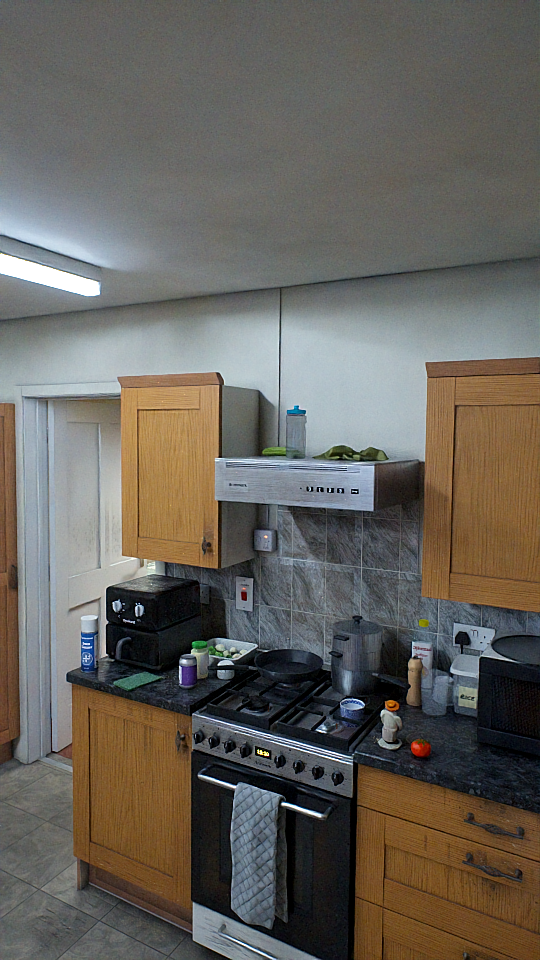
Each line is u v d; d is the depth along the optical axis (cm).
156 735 229.6
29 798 319.0
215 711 217.8
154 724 228.9
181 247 206.0
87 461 380.8
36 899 250.1
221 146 133.3
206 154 137.2
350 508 199.2
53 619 359.5
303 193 158.8
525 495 190.8
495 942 173.0
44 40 97.9
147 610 245.3
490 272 220.9
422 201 163.3
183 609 258.6
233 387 250.6
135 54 101.3
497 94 111.9
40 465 348.8
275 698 233.0
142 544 264.6
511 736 186.7
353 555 250.7
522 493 191.2
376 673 222.5
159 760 229.5
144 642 246.8
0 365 347.0
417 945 184.0
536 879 166.8
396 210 170.0
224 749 211.7
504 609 223.7
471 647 229.1
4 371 345.6
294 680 234.1
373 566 246.9
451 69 104.5
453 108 116.9
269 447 266.9
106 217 178.1
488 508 196.2
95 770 245.8
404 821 184.0
